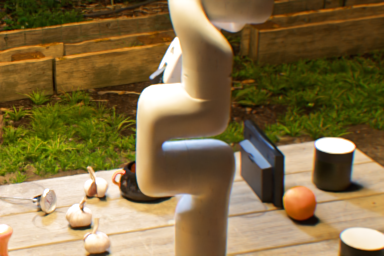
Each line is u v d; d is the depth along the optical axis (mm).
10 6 6244
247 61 5555
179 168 1887
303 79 5178
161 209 2393
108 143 4633
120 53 5232
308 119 4789
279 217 2341
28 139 4707
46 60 5130
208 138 4636
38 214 2392
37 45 5308
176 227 1973
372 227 2287
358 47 5537
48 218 2373
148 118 1852
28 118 4857
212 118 1853
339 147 2425
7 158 4509
